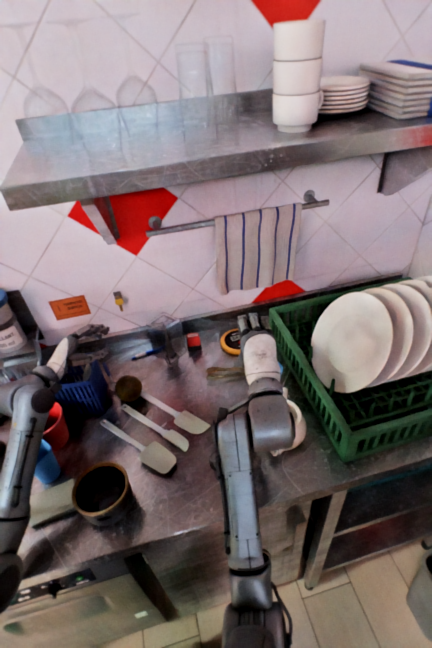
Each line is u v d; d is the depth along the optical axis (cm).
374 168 107.1
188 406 103.1
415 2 83.8
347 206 112.7
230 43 79.9
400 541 137.1
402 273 133.8
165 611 138.4
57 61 74.5
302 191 105.8
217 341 122.0
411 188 114.5
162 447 92.1
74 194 63.0
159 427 97.5
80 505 78.3
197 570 106.6
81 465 91.8
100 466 82.0
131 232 100.6
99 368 105.0
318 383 93.4
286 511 96.1
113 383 110.3
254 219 99.0
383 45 87.6
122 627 127.5
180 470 89.2
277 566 123.5
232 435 63.8
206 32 77.6
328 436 92.8
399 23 85.6
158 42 76.7
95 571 94.2
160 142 73.2
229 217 97.8
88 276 105.4
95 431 98.9
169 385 109.2
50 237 95.9
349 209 113.5
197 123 82.7
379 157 105.3
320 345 108.2
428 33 88.5
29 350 103.1
